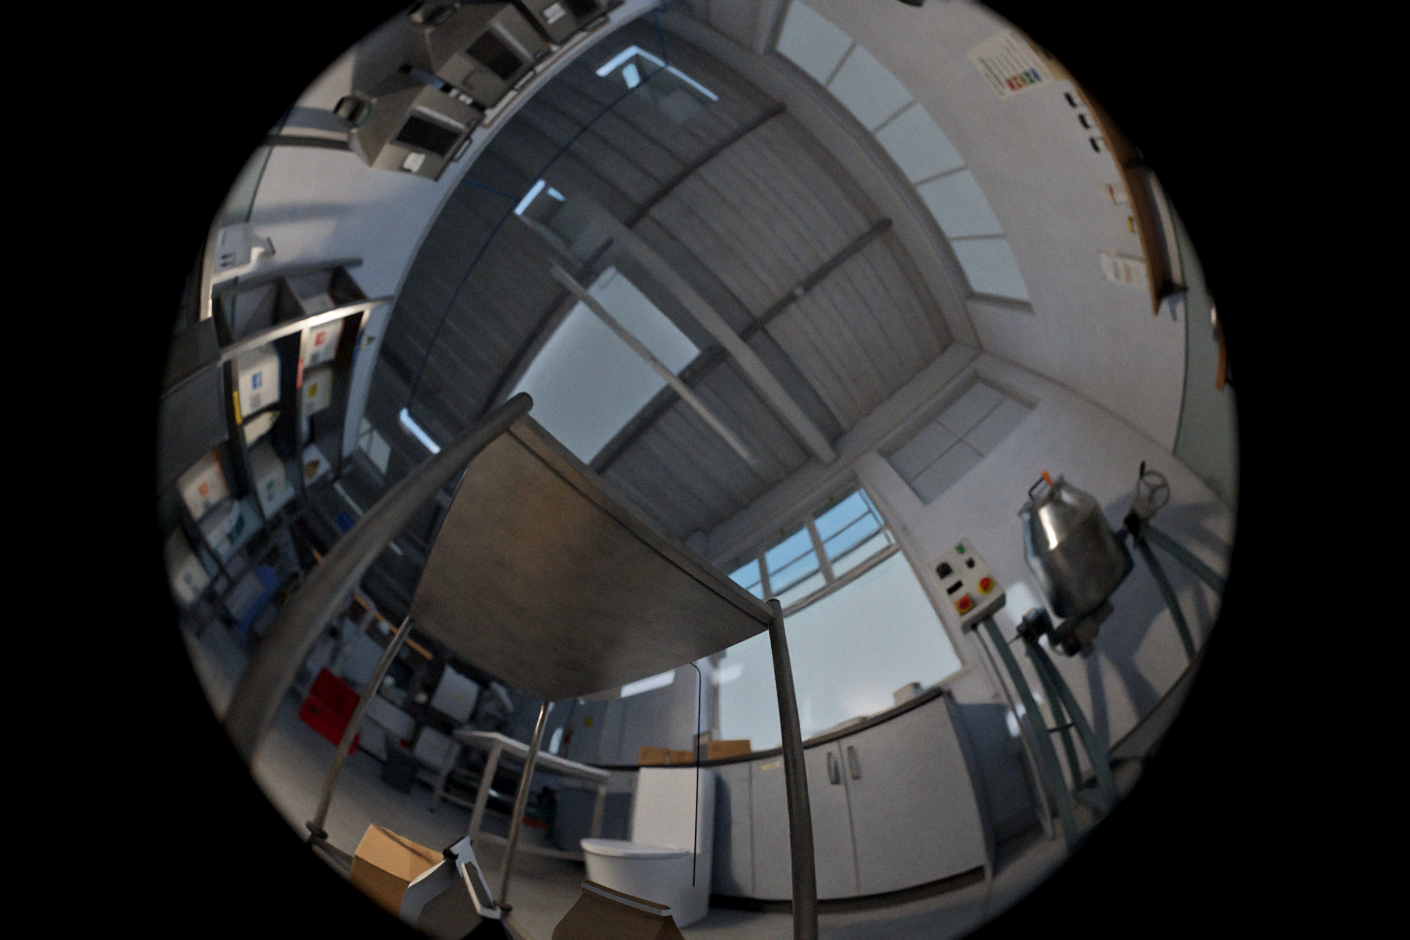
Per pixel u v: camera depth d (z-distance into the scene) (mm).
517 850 875
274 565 3520
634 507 366
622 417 3740
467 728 2231
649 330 3241
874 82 896
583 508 351
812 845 162
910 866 321
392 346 2920
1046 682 550
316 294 715
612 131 1925
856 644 1898
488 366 3105
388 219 860
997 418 2011
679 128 1932
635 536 369
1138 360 537
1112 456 873
